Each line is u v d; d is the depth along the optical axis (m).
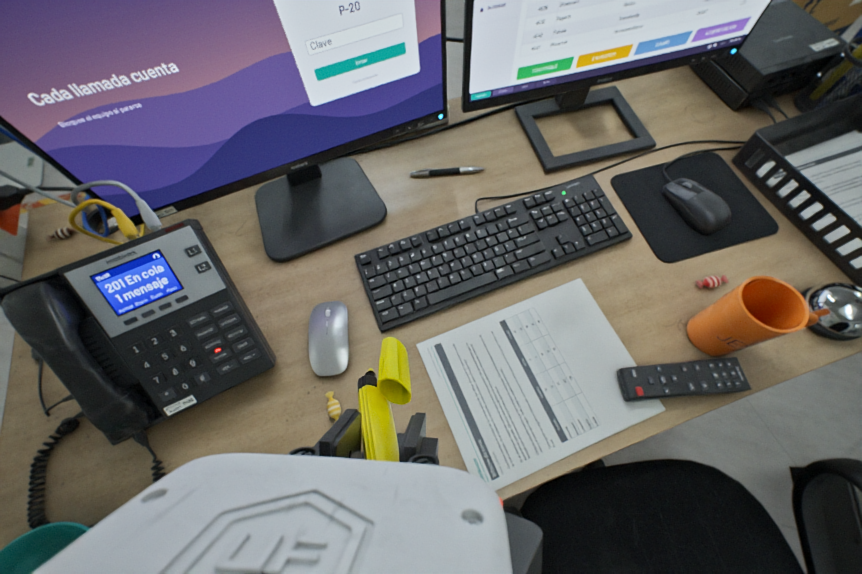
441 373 0.537
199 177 0.512
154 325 0.466
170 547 0.080
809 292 0.558
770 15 0.751
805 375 1.265
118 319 0.454
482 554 0.081
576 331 0.560
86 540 0.084
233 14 0.393
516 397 0.521
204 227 0.651
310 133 0.531
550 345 0.552
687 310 0.573
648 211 0.648
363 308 0.582
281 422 0.513
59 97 0.389
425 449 0.166
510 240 0.613
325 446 0.154
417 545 0.081
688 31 0.602
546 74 0.597
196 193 0.529
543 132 0.735
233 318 0.487
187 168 0.496
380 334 0.564
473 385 0.529
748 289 0.491
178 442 0.504
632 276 0.599
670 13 0.569
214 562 0.076
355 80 0.499
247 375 0.506
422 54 0.511
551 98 0.775
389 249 0.598
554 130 0.737
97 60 0.379
